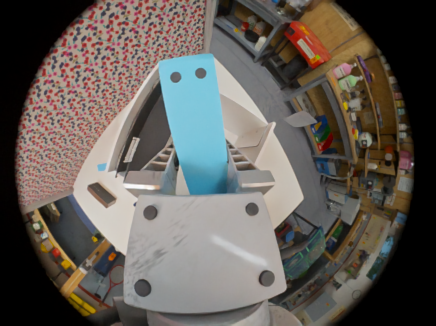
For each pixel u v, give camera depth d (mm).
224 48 1226
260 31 966
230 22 972
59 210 541
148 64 310
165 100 57
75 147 285
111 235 477
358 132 725
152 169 70
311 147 1669
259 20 837
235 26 997
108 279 598
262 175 61
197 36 310
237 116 320
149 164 65
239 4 701
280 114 1489
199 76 55
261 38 894
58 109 116
